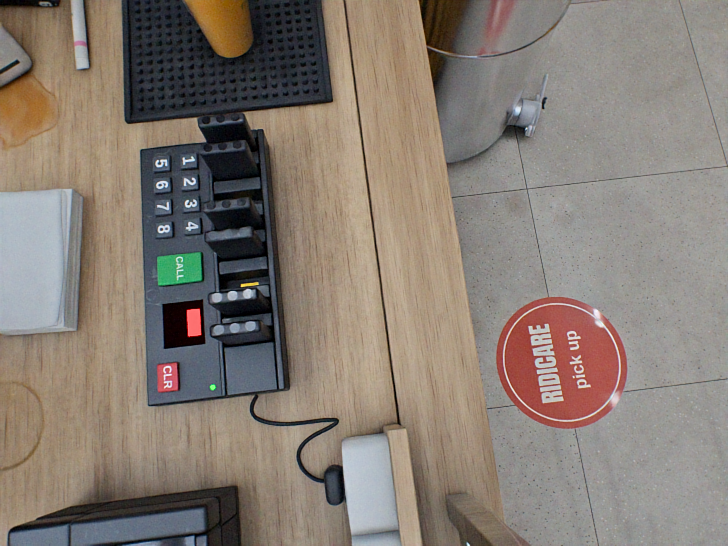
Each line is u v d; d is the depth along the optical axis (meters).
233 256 0.618
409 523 0.487
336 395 0.635
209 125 0.591
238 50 0.711
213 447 0.622
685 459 1.477
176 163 0.668
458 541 0.599
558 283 1.587
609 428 1.495
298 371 0.641
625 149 1.683
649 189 1.653
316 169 0.699
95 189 0.692
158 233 0.642
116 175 0.697
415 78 0.729
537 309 1.568
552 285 1.585
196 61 0.729
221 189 0.642
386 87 0.725
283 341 0.620
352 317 0.656
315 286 0.664
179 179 0.663
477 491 0.611
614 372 1.527
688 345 1.546
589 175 1.663
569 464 1.473
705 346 1.546
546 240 1.616
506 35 1.088
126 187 0.693
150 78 0.717
